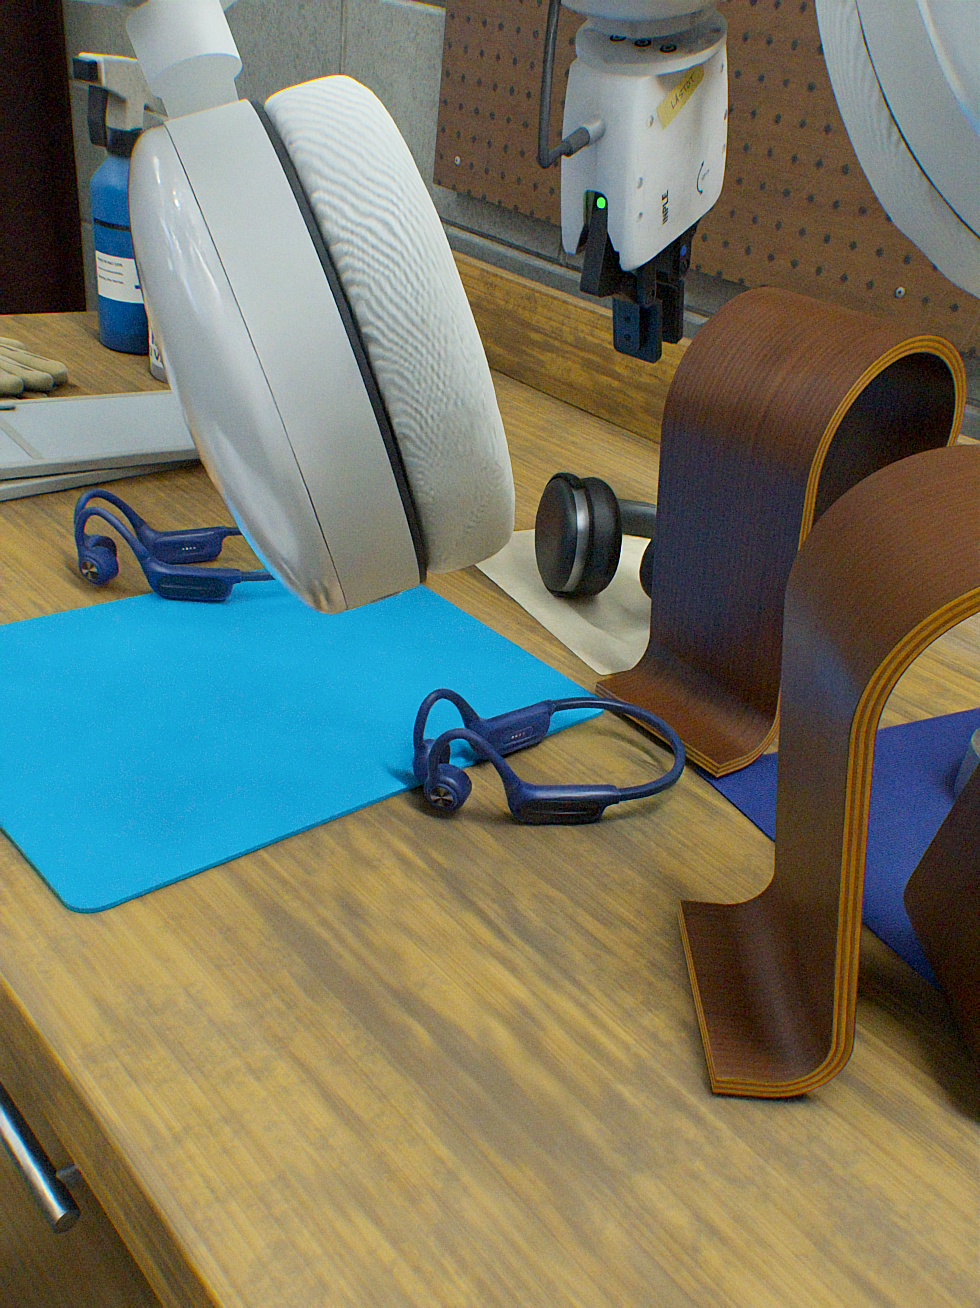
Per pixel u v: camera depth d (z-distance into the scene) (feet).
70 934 1.763
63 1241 3.892
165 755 2.141
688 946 1.838
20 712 2.203
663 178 2.159
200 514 3.063
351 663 2.494
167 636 2.498
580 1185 1.505
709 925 1.876
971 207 0.423
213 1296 1.346
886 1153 1.611
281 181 0.614
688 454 2.233
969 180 0.411
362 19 4.765
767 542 2.156
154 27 0.670
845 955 1.525
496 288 4.371
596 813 2.118
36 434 3.173
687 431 2.214
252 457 0.618
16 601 2.569
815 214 3.439
